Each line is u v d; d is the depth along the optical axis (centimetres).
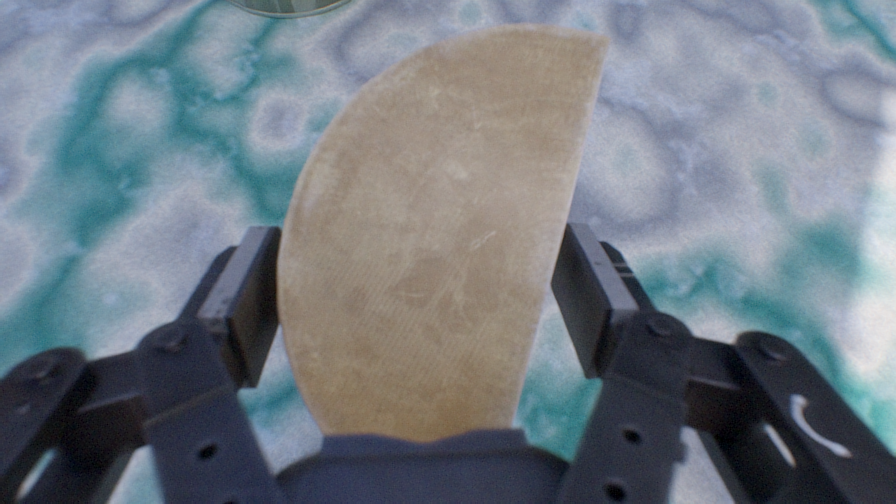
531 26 12.4
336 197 11.1
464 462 6.4
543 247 11.2
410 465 6.4
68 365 7.6
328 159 11.3
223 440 6.0
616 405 6.6
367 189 11.2
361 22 41.6
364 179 11.2
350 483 6.2
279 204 34.3
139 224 33.6
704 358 8.7
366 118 11.6
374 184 11.2
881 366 29.9
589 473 5.7
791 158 35.5
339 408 10.4
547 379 29.5
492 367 10.7
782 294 31.5
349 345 10.6
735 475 8.3
